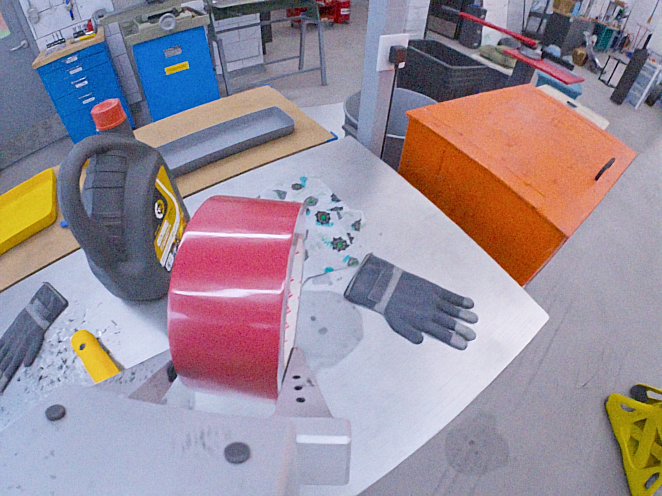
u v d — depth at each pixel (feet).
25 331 1.310
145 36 4.776
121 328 1.438
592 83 13.549
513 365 4.111
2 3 4.205
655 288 4.954
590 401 3.664
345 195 2.089
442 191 2.629
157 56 5.266
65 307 1.478
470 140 2.306
